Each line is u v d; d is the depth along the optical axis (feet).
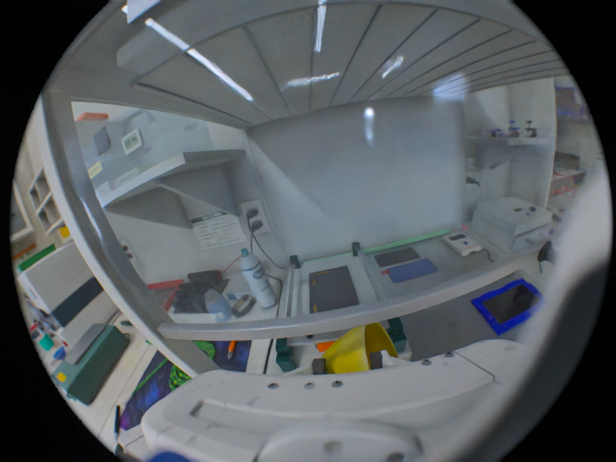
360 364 0.367
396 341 0.770
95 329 1.128
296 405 0.207
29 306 0.957
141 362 1.137
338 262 1.732
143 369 1.068
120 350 1.187
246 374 0.314
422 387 0.190
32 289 0.737
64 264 1.218
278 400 0.221
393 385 0.217
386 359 0.355
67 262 1.267
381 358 0.369
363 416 0.171
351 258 1.740
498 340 0.213
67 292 1.175
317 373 0.387
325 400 0.213
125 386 0.874
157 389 0.906
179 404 0.182
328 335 0.866
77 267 1.402
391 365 0.335
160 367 1.098
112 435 0.449
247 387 0.261
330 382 0.263
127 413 0.656
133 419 0.628
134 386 0.894
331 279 1.495
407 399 0.175
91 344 0.966
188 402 0.193
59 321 0.950
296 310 1.296
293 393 0.240
